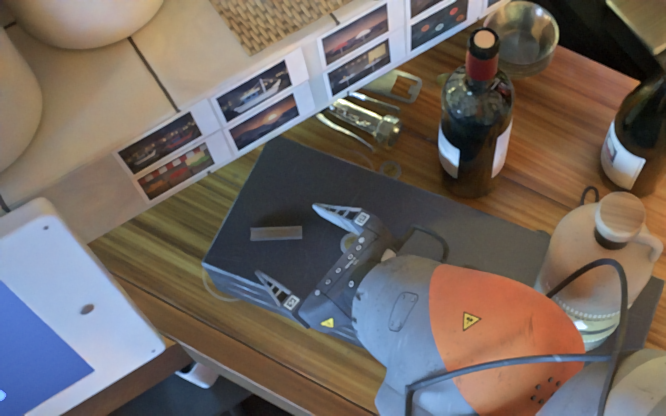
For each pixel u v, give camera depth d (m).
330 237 1.046
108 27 0.783
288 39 0.811
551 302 0.779
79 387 0.847
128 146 0.780
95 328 0.799
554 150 1.201
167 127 0.791
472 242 1.046
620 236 0.767
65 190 0.779
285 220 1.053
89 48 0.800
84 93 0.789
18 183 0.757
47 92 0.789
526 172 1.189
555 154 1.199
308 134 1.206
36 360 0.787
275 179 1.072
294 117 0.902
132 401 1.354
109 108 0.784
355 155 1.196
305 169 1.078
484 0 0.937
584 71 1.245
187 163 0.856
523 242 1.046
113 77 0.795
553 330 0.750
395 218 1.056
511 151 1.200
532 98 1.229
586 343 0.964
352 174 1.076
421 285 0.813
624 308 0.689
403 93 1.230
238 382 1.152
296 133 1.207
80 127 0.777
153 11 0.809
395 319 0.808
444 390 0.752
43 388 0.820
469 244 1.045
